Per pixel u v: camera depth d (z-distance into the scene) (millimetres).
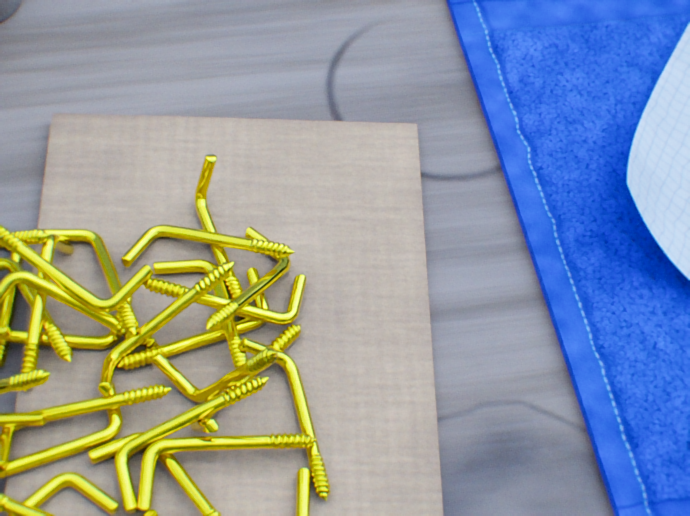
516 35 555
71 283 453
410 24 561
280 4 563
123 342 456
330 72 543
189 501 433
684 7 571
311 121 523
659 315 484
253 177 506
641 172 497
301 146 516
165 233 485
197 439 435
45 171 501
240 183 504
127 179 502
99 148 509
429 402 459
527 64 547
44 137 516
